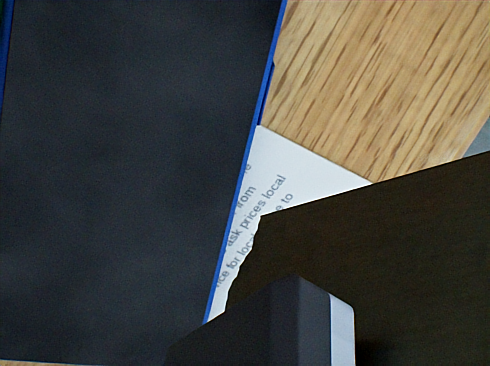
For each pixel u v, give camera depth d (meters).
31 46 0.318
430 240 0.123
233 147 0.346
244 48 0.327
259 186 0.368
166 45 0.324
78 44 0.320
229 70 0.331
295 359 0.109
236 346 0.115
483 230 0.120
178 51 0.325
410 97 0.358
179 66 0.328
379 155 0.368
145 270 0.368
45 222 0.352
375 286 0.125
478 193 0.122
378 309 0.123
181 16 0.319
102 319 0.377
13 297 0.367
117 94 0.331
